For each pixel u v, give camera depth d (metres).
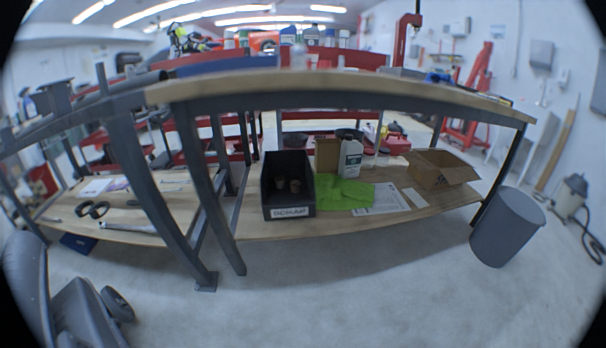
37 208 0.429
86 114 0.252
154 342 0.335
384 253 0.764
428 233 0.845
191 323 0.445
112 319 0.258
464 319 0.419
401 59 0.642
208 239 0.806
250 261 0.725
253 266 0.704
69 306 0.160
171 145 1.888
